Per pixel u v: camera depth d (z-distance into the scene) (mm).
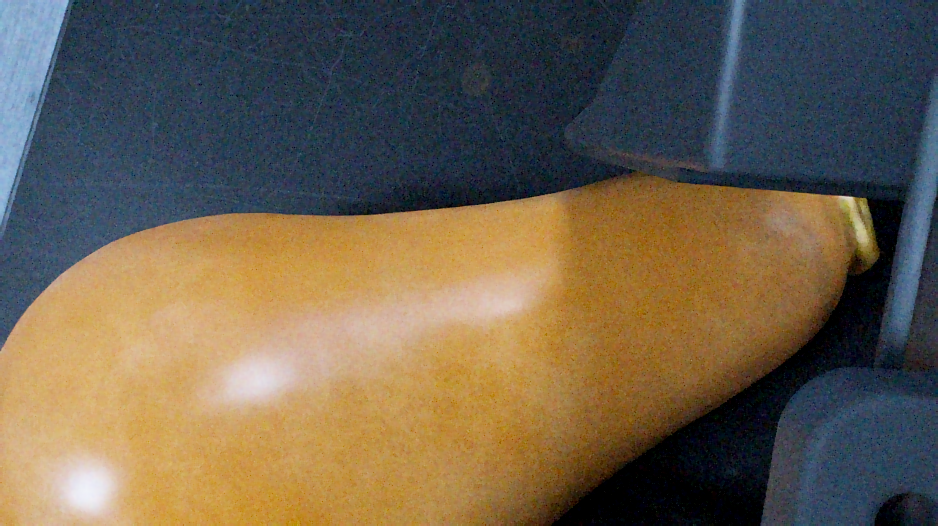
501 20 145
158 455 87
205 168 155
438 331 99
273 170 153
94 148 159
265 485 88
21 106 991
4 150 996
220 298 96
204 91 155
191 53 155
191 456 87
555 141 144
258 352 92
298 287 98
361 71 149
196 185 156
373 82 149
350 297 99
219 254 102
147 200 157
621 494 133
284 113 152
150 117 157
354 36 149
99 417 88
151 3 156
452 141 147
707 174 57
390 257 105
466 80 146
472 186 146
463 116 146
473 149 146
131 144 158
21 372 95
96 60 159
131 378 90
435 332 99
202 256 102
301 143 152
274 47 152
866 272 135
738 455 139
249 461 88
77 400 89
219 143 155
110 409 88
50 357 94
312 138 151
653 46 66
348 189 150
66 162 160
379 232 110
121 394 89
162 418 88
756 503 139
